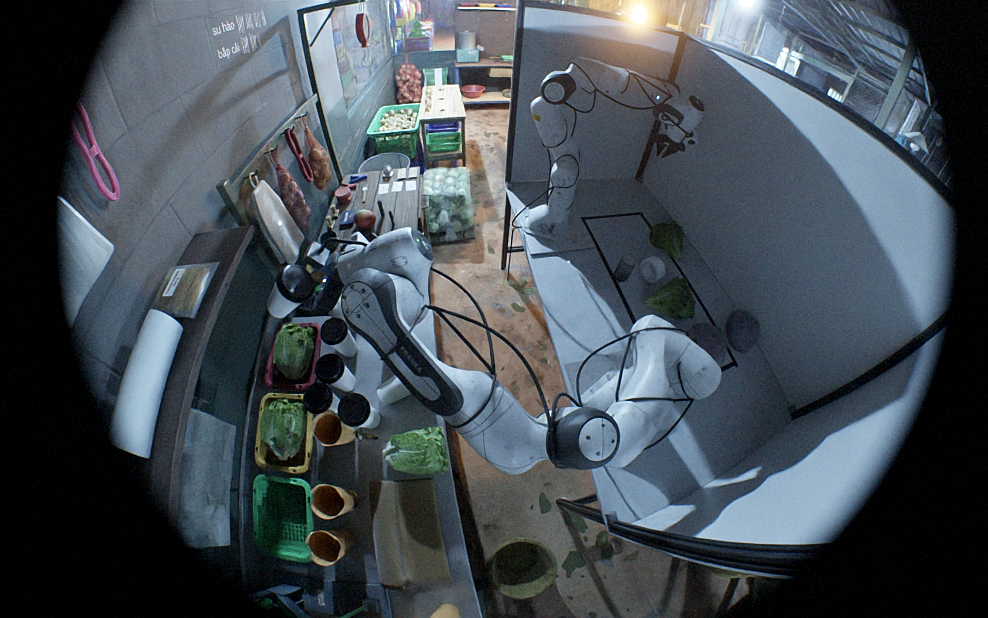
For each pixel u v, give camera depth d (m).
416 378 0.362
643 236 1.376
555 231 1.301
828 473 0.207
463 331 1.743
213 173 0.576
